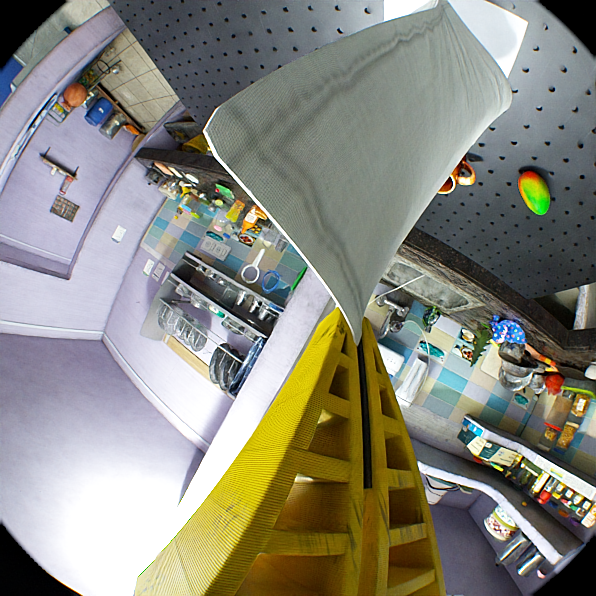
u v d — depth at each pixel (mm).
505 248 478
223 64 344
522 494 527
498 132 226
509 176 289
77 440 671
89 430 808
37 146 1014
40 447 403
